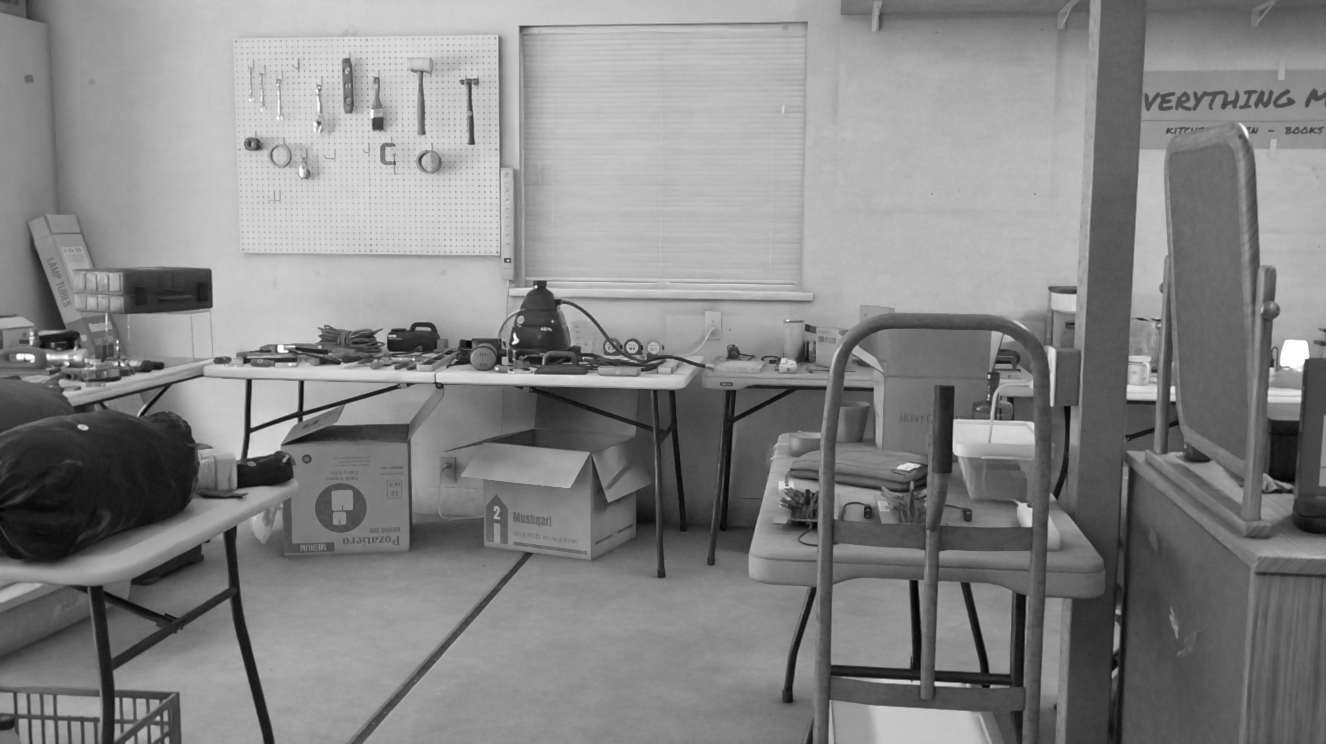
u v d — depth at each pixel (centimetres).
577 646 384.8
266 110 539.3
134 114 550.2
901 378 295.4
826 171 512.7
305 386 554.7
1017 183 503.1
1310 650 176.9
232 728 321.8
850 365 478.7
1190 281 218.4
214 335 557.6
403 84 529.8
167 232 554.8
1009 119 500.5
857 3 476.3
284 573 460.6
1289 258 492.5
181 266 555.8
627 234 531.6
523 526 490.8
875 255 514.1
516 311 496.6
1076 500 249.8
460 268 538.6
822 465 197.6
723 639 392.0
